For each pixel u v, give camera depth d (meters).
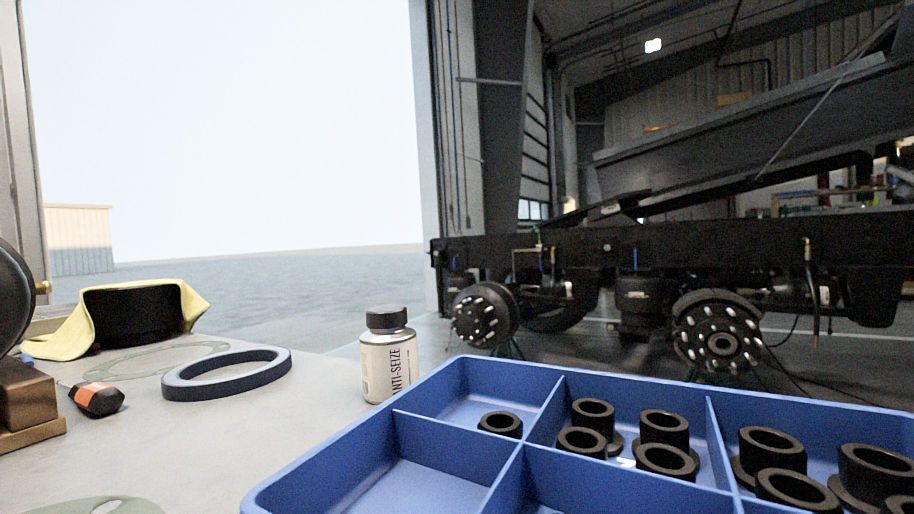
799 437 0.262
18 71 1.708
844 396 2.111
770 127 6.655
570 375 0.344
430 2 5.052
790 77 11.201
